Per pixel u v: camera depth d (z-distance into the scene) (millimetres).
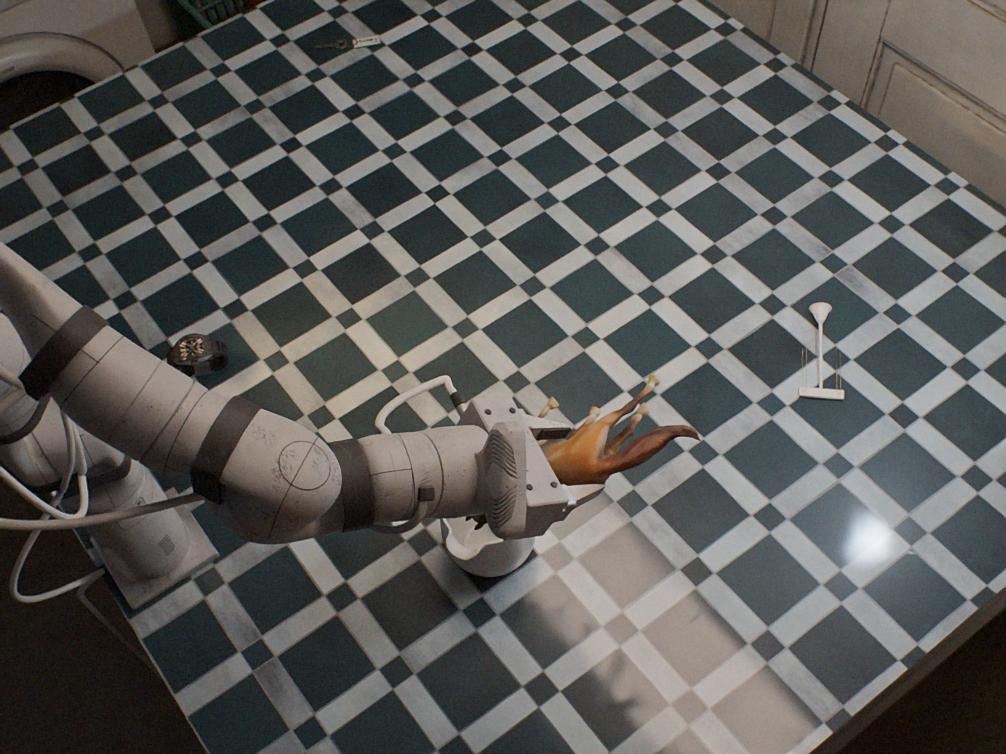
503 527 834
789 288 1530
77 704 2033
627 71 1789
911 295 1511
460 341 1511
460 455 854
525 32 1856
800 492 1357
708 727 1207
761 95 1742
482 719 1226
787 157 1665
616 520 1350
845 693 1219
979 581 1281
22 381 732
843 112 1711
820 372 1442
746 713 1213
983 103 1650
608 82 1777
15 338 887
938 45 1653
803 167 1652
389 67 1827
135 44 2239
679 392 1446
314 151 1729
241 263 1610
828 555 1309
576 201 1640
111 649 2088
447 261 1591
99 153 1754
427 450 844
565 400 1449
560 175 1671
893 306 1503
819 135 1687
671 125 1716
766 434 1404
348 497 810
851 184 1629
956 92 1690
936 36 1646
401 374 1487
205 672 1273
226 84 1827
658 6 1874
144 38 2243
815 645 1250
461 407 943
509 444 830
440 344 1510
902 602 1272
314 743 1221
